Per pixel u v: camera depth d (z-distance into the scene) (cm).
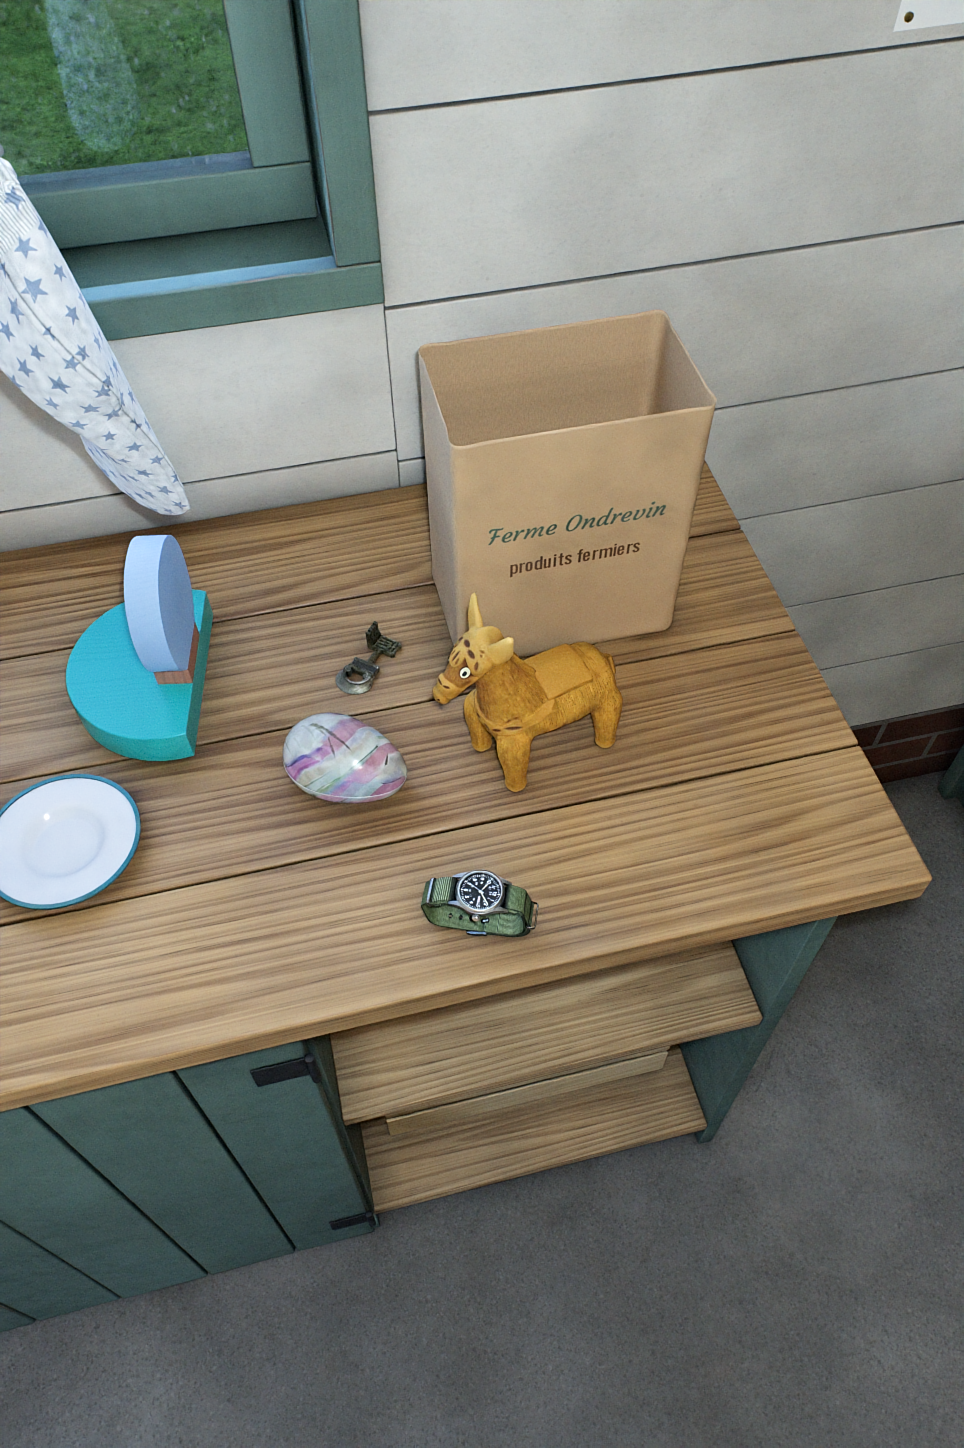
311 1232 140.7
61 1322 149.6
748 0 86.8
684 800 93.1
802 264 107.2
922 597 156.5
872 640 162.2
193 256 95.8
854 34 90.9
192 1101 96.1
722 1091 144.6
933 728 187.9
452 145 90.1
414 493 116.0
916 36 92.3
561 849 90.4
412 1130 154.7
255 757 96.0
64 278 64.7
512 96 88.6
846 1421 142.5
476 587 93.2
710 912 86.9
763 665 101.8
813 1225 156.2
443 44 83.9
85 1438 141.9
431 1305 150.4
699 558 110.1
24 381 67.7
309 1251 154.4
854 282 110.3
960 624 164.4
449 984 83.4
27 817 90.9
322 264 95.1
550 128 90.9
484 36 84.2
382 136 88.2
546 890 88.1
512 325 104.7
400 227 94.5
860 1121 164.6
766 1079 168.3
